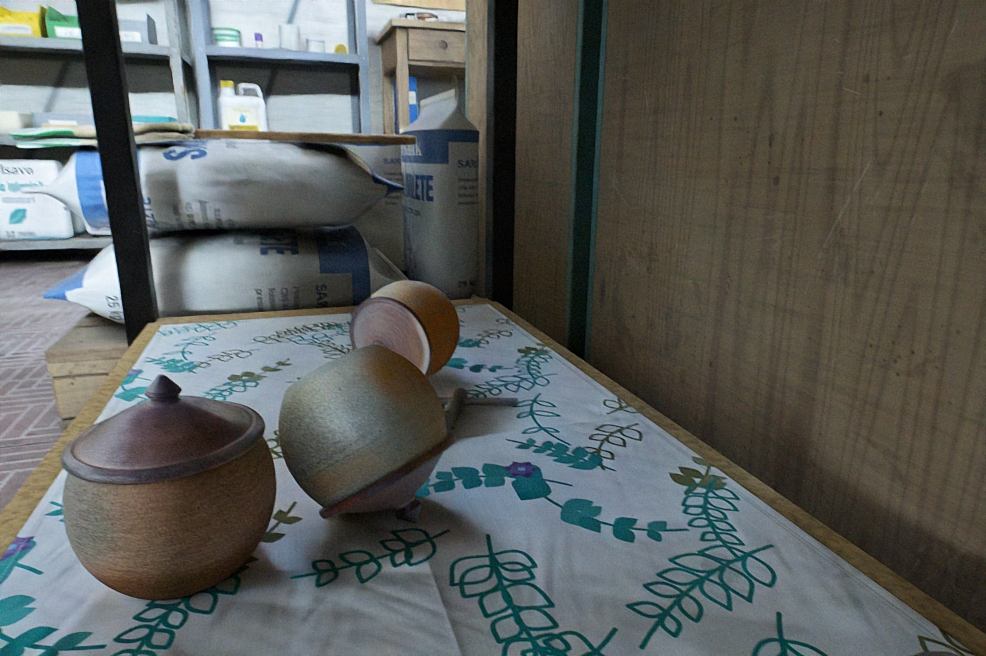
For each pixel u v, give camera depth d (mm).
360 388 385
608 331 925
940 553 466
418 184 1202
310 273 1119
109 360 1034
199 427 343
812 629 336
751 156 620
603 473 497
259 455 364
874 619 344
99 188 983
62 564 383
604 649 320
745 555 397
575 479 487
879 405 504
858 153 506
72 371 1021
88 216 996
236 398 641
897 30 468
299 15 2872
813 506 577
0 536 411
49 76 2646
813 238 554
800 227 567
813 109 545
